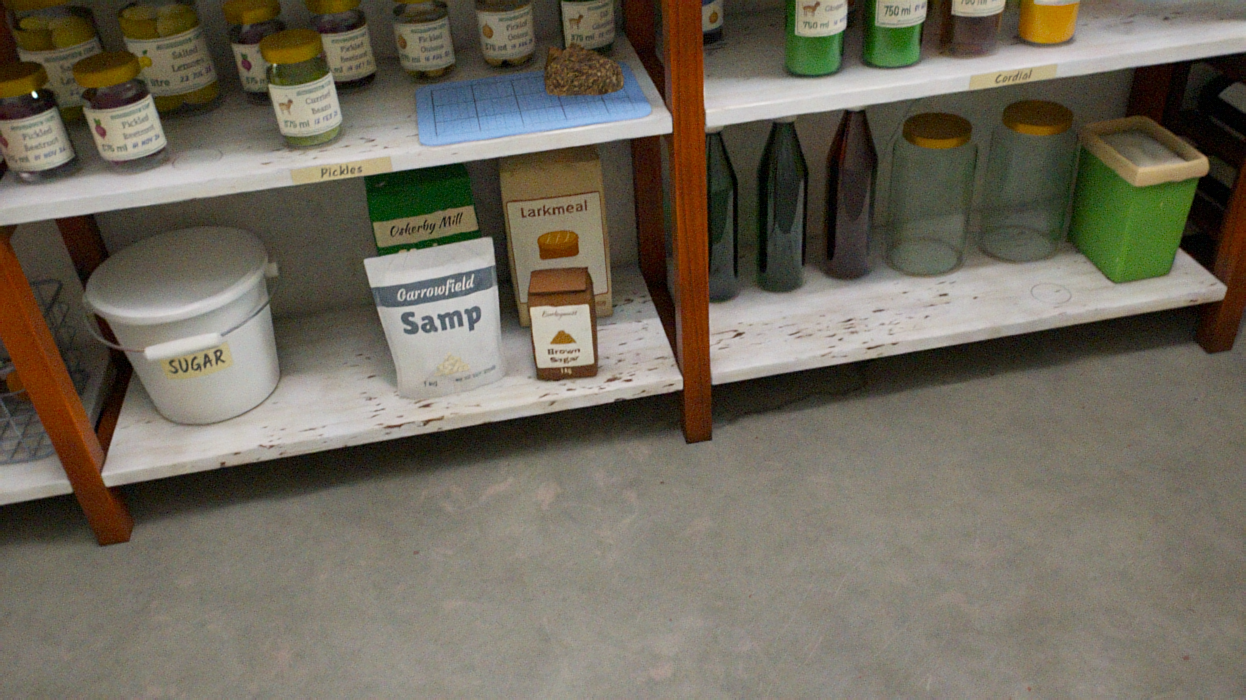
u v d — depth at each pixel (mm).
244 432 1453
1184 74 1686
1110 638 1241
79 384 1568
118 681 1282
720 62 1395
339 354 1587
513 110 1305
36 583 1421
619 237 1724
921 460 1501
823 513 1430
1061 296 1588
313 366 1567
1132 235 1556
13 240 1547
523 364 1537
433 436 1611
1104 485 1440
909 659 1235
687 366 1479
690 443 1557
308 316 1676
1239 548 1337
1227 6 1436
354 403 1489
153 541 1470
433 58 1382
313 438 1434
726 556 1380
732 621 1295
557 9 1505
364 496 1515
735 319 1594
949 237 1743
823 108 1302
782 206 1747
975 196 1805
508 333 1603
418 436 1614
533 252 1539
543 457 1557
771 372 1512
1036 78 1332
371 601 1357
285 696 1249
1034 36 1363
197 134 1315
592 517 1452
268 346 1487
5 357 1645
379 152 1240
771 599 1318
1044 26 1350
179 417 1466
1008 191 1811
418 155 1241
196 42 1326
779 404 1620
